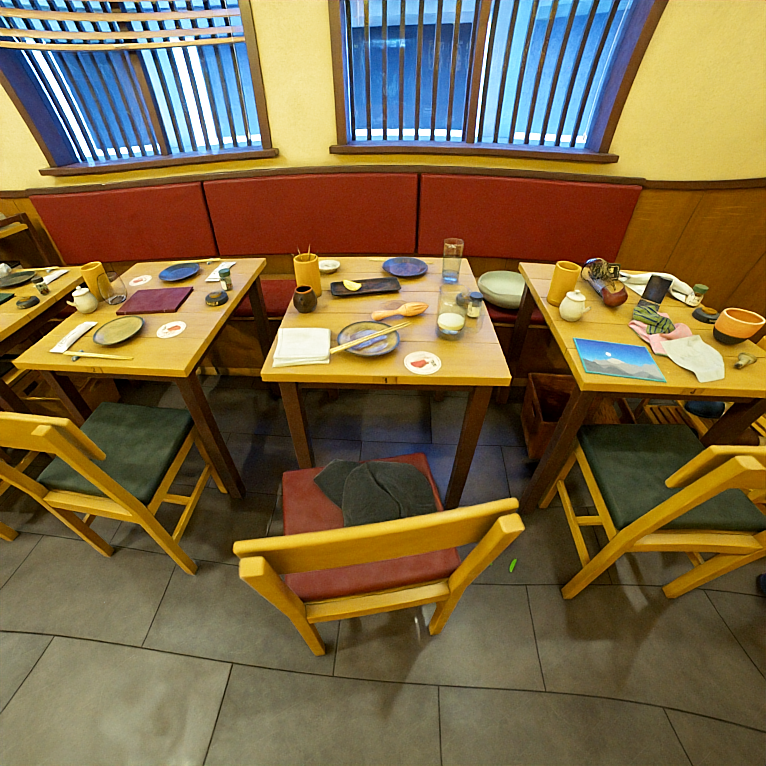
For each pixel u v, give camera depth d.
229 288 1.239
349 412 1.765
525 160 1.512
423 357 0.927
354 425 1.702
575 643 0.987
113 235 1.863
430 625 1.021
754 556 0.827
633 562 1.152
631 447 0.994
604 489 0.907
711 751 0.833
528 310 1.412
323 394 1.863
